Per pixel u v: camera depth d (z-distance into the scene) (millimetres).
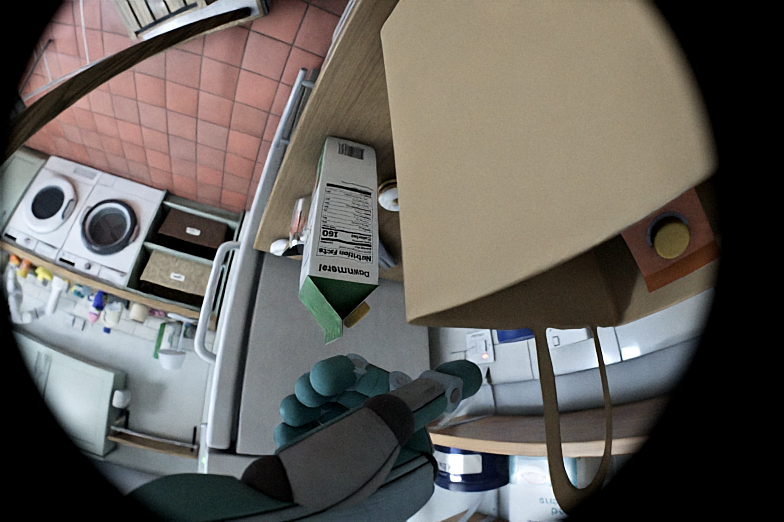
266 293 609
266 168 792
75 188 1437
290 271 666
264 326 567
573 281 164
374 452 65
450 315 93
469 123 79
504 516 346
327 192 279
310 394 113
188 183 1782
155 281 1517
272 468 55
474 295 60
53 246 1193
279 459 60
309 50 1034
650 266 140
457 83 89
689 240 107
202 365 1820
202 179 1746
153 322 1778
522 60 62
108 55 910
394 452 69
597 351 139
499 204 61
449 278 70
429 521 492
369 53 240
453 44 98
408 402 87
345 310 234
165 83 1109
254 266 630
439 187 85
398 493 60
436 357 761
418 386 98
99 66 274
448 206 79
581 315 148
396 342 699
